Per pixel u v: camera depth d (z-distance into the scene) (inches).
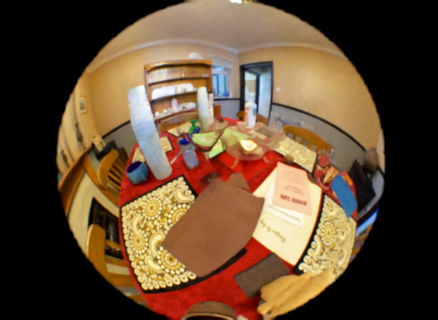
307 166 13.33
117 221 18.22
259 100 114.85
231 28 16.89
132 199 9.10
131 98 5.55
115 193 11.62
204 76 55.19
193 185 11.89
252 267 3.89
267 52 36.91
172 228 6.58
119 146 45.19
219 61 55.54
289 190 9.97
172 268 3.83
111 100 24.57
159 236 6.21
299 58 22.19
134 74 26.33
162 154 11.70
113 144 34.87
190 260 4.65
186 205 9.43
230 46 44.70
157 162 11.17
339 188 7.58
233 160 15.53
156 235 6.22
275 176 12.18
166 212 8.53
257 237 6.43
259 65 54.37
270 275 2.86
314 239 4.23
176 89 49.81
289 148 18.50
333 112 26.48
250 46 40.17
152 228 6.73
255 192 10.49
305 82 33.22
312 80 27.44
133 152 20.78
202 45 37.37
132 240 4.79
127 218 6.71
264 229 6.94
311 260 2.48
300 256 3.58
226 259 4.64
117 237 13.19
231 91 83.82
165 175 12.87
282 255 4.39
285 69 38.49
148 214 7.94
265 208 8.70
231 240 5.86
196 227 7.10
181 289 2.13
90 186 10.13
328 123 33.67
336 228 3.40
